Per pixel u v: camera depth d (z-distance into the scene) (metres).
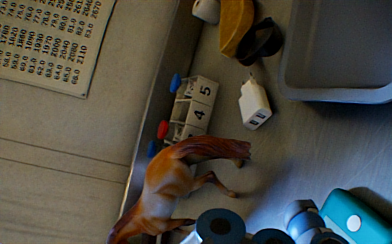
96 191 0.600
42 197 0.547
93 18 0.485
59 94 0.506
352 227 0.159
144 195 0.305
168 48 0.544
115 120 0.575
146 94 0.588
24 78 0.459
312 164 0.231
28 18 0.426
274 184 0.274
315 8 0.241
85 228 0.611
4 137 0.476
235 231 0.104
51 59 0.474
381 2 0.168
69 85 0.506
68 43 0.479
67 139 0.540
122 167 0.612
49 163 0.535
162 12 0.547
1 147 0.478
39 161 0.524
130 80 0.564
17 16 0.414
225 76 0.420
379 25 0.171
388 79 0.163
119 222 0.319
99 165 0.587
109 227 0.638
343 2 0.208
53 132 0.522
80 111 0.536
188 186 0.294
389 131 0.162
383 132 0.167
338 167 0.204
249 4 0.360
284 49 0.251
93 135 0.563
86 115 0.544
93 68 0.518
